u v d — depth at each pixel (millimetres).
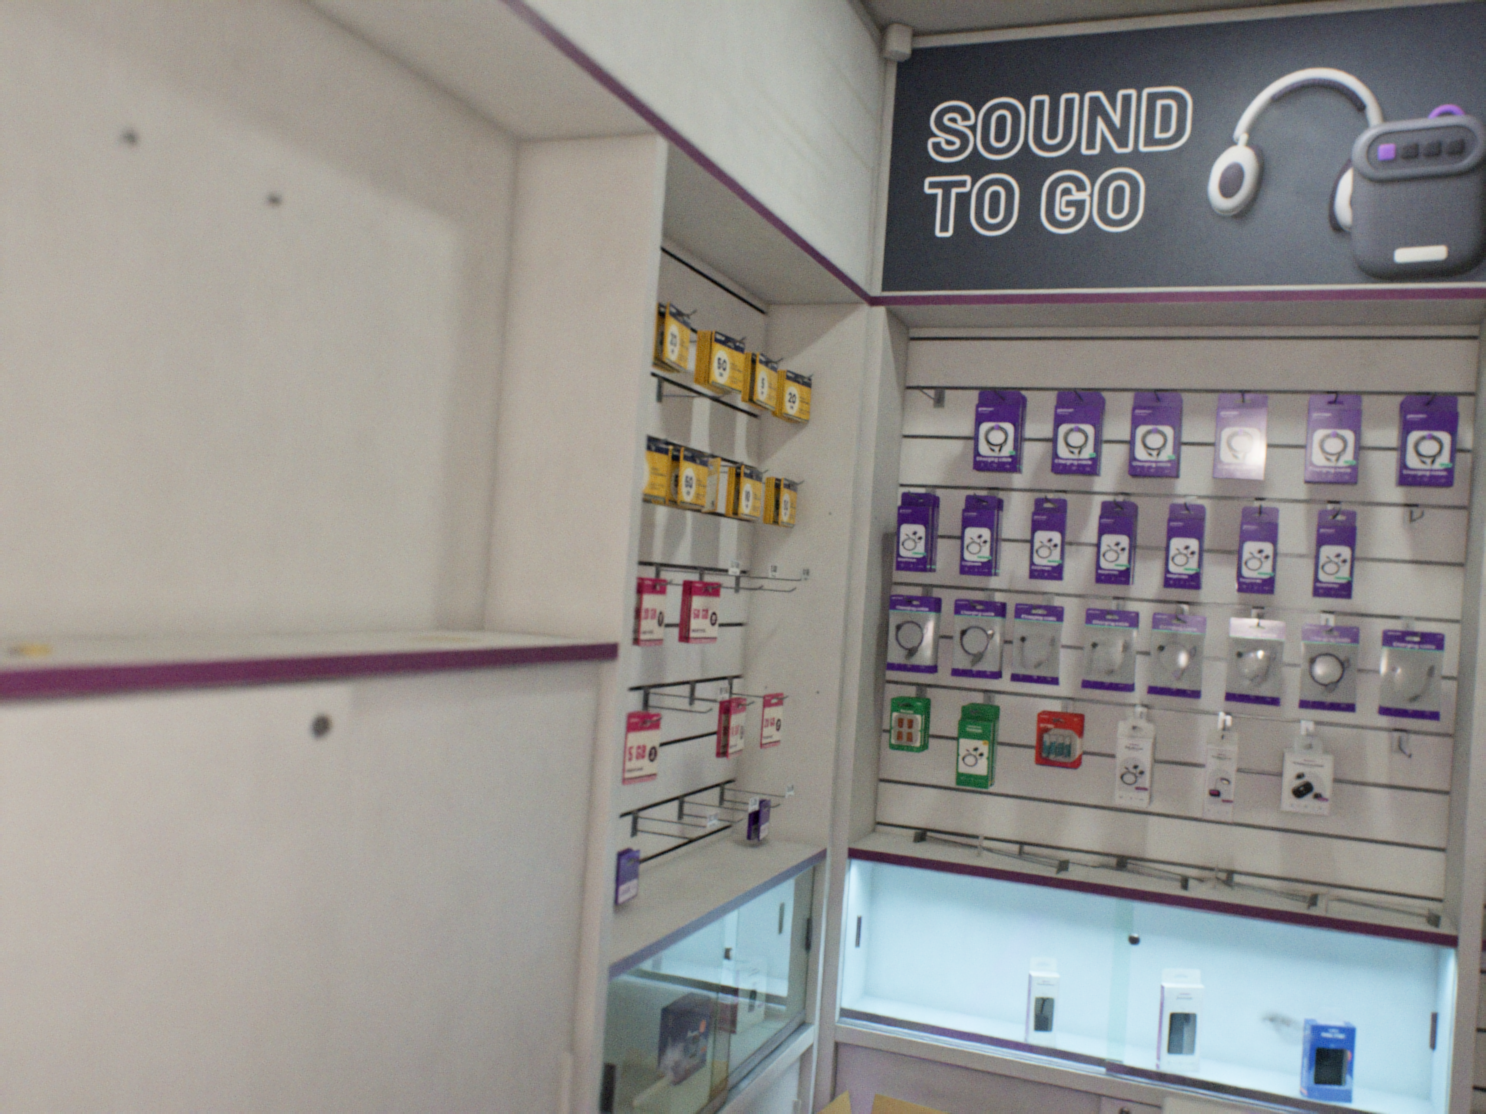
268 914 1195
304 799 1232
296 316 1488
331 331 1545
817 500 2837
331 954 1283
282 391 1474
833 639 2812
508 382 1896
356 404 1596
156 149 1288
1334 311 2592
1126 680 2712
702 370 2376
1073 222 2703
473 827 1544
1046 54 2737
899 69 2851
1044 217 2725
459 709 1502
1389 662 2540
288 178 1463
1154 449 2700
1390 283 2484
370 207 1598
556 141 1883
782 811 2839
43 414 1187
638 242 1829
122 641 1206
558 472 1861
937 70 2820
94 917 1012
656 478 2157
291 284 1477
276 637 1407
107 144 1234
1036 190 2733
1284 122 2563
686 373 2501
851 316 2825
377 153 1604
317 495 1540
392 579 1684
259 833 1178
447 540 1793
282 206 1456
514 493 1886
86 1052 1013
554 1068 1768
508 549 1886
